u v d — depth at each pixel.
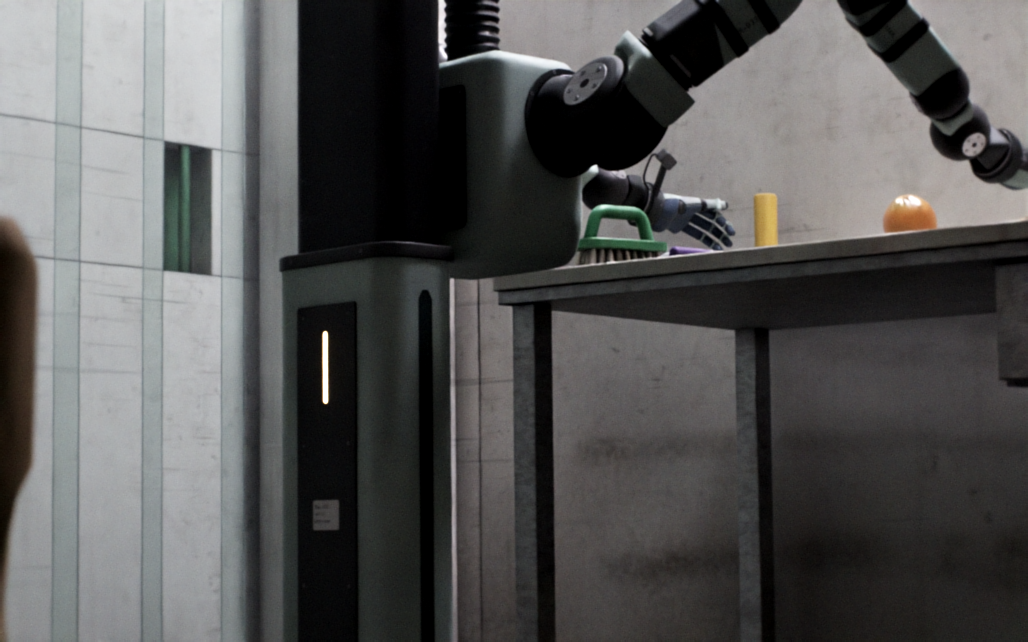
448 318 2.557
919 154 3.397
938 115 2.650
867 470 3.416
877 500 3.402
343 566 2.520
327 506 2.547
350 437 2.524
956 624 3.306
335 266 2.565
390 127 2.545
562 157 2.608
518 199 2.593
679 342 3.646
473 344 3.913
